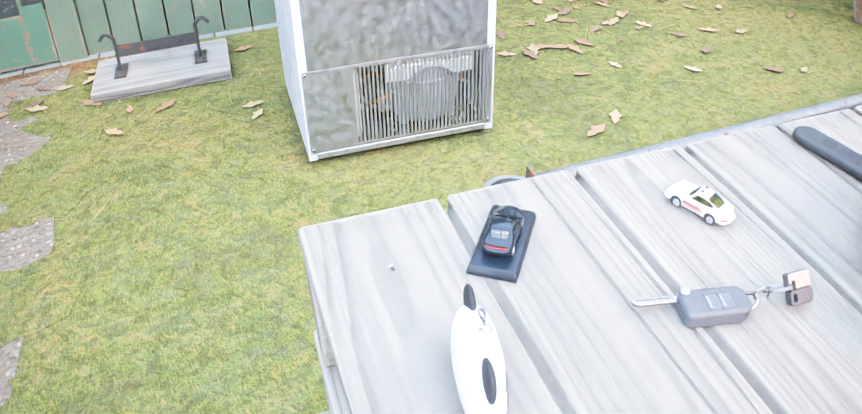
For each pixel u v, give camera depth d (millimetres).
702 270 582
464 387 439
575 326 533
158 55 2163
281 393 1127
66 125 1871
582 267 588
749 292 539
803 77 2096
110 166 1691
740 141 756
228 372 1162
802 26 2460
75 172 1671
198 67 2077
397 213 653
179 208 1548
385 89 1629
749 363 496
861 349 500
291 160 1707
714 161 722
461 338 453
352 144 1684
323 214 1528
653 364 499
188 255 1414
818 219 638
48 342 1203
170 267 1383
